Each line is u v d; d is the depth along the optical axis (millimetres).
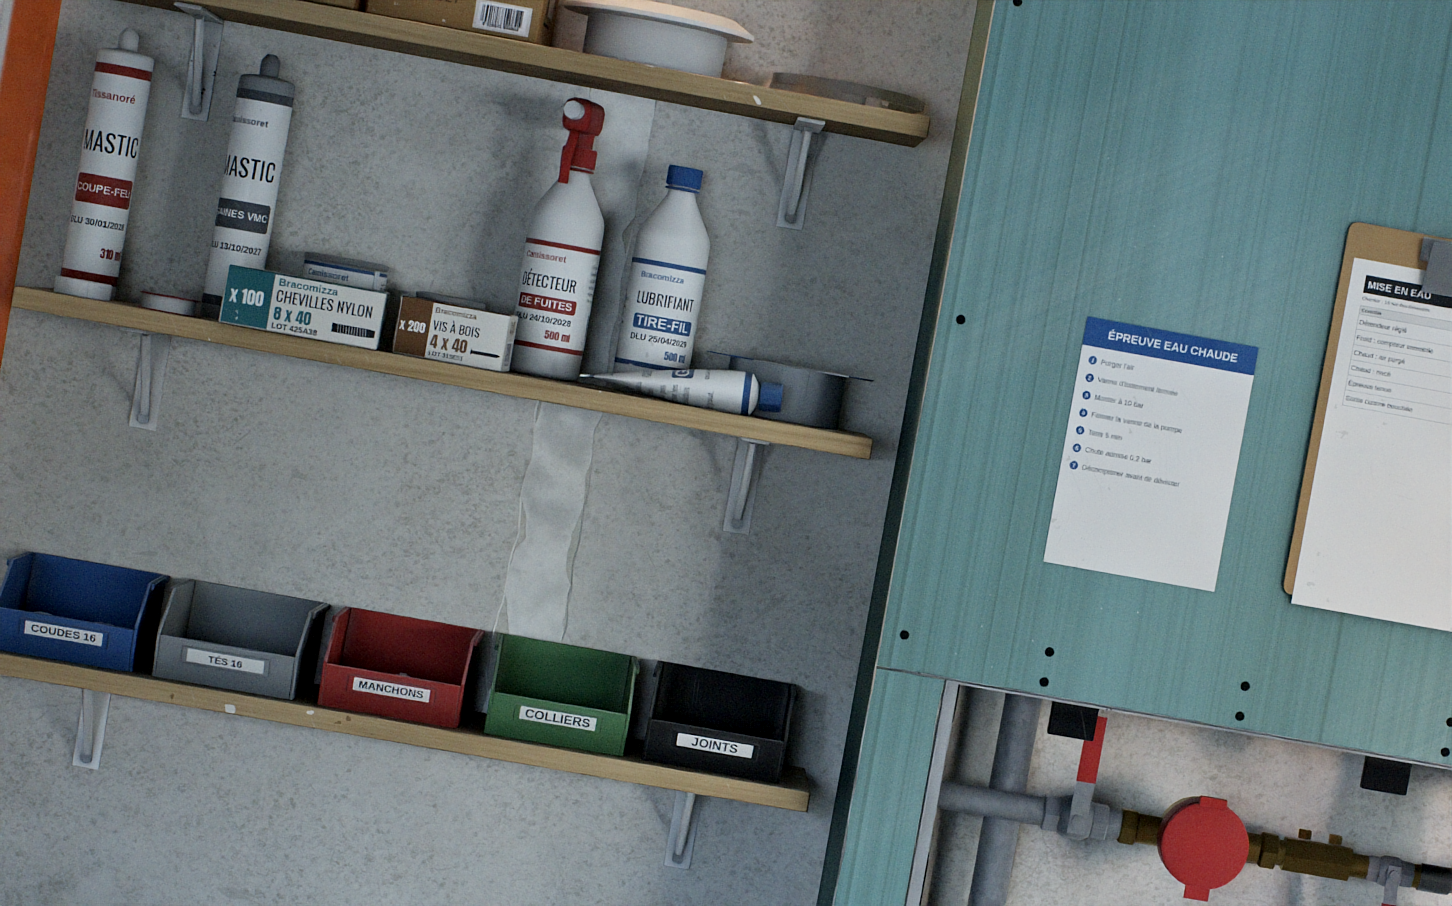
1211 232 3470
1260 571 3493
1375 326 3480
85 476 3691
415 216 3696
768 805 3553
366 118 3687
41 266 3676
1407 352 3484
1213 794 3781
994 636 3481
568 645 3716
